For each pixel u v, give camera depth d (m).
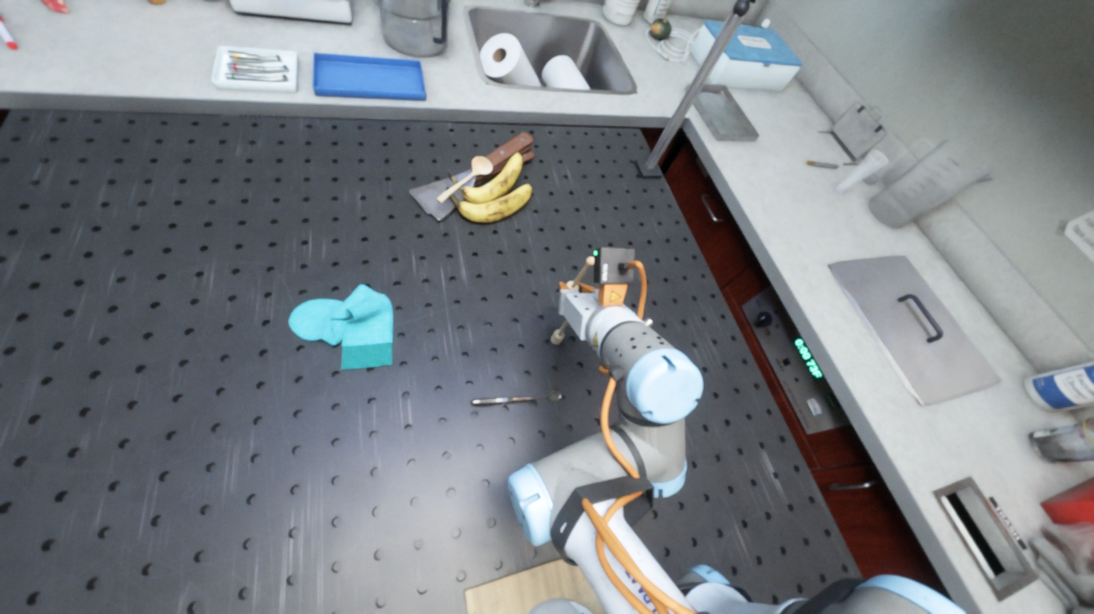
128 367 0.557
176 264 0.641
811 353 0.925
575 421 0.663
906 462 0.755
